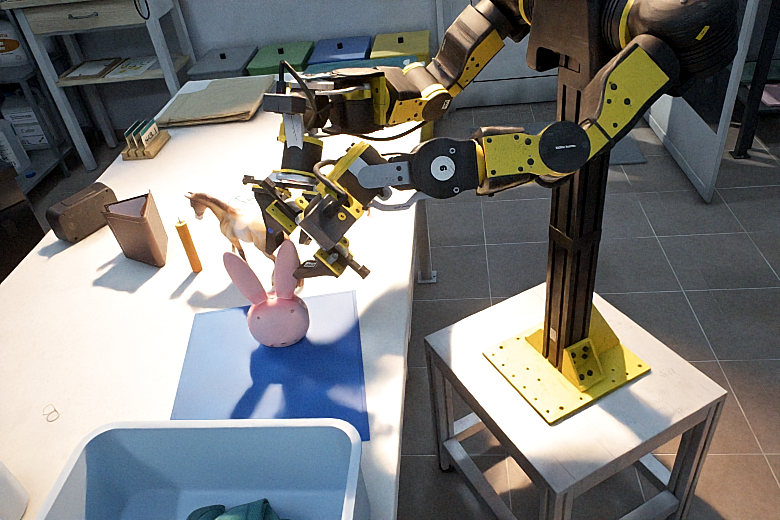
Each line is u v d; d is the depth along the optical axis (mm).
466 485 1557
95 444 638
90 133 3521
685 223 2354
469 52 929
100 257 1137
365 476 697
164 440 647
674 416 1100
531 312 1361
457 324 1357
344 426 609
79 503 613
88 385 867
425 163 645
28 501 721
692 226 2334
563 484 1016
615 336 1219
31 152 3349
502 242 2388
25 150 3371
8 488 683
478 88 3391
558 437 1091
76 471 611
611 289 2096
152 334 942
